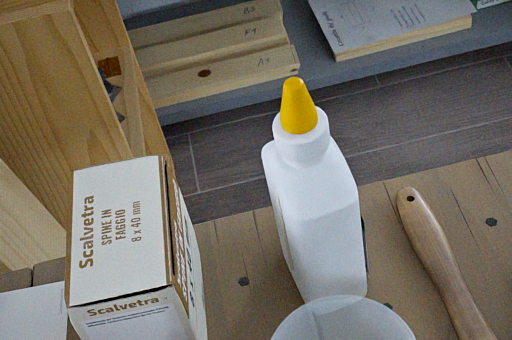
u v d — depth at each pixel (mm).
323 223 440
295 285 527
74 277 440
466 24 1650
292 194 435
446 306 495
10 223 969
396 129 1684
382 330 497
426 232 526
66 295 433
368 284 520
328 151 441
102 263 443
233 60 1657
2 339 534
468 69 1766
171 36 1737
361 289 501
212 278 540
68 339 527
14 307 549
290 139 419
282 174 439
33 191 1135
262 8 1753
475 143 1628
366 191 569
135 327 446
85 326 439
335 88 1790
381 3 1703
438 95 1729
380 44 1645
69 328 532
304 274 478
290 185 436
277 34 1674
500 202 546
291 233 455
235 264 545
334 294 494
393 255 531
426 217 534
